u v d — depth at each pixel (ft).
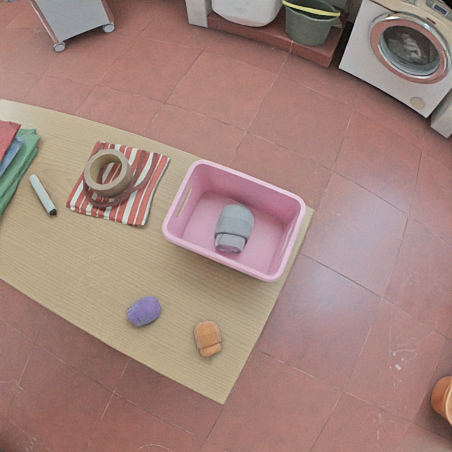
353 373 4.559
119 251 2.466
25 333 5.079
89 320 2.434
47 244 2.530
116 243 2.475
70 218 2.534
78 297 2.460
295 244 2.356
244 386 4.698
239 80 5.221
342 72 5.082
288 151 4.999
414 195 4.729
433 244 4.616
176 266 2.416
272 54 5.239
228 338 2.332
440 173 4.713
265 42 5.231
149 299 2.298
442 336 4.447
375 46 3.850
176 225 2.236
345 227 4.794
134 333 2.394
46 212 2.562
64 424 4.868
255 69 5.224
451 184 4.671
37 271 2.515
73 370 4.943
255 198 2.255
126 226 2.482
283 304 4.768
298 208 2.065
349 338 4.622
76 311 2.450
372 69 4.555
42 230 2.548
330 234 4.805
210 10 5.054
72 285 2.474
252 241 2.373
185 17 5.532
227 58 5.301
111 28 5.543
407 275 4.619
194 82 5.291
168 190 2.482
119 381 4.868
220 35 5.389
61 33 5.192
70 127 2.636
